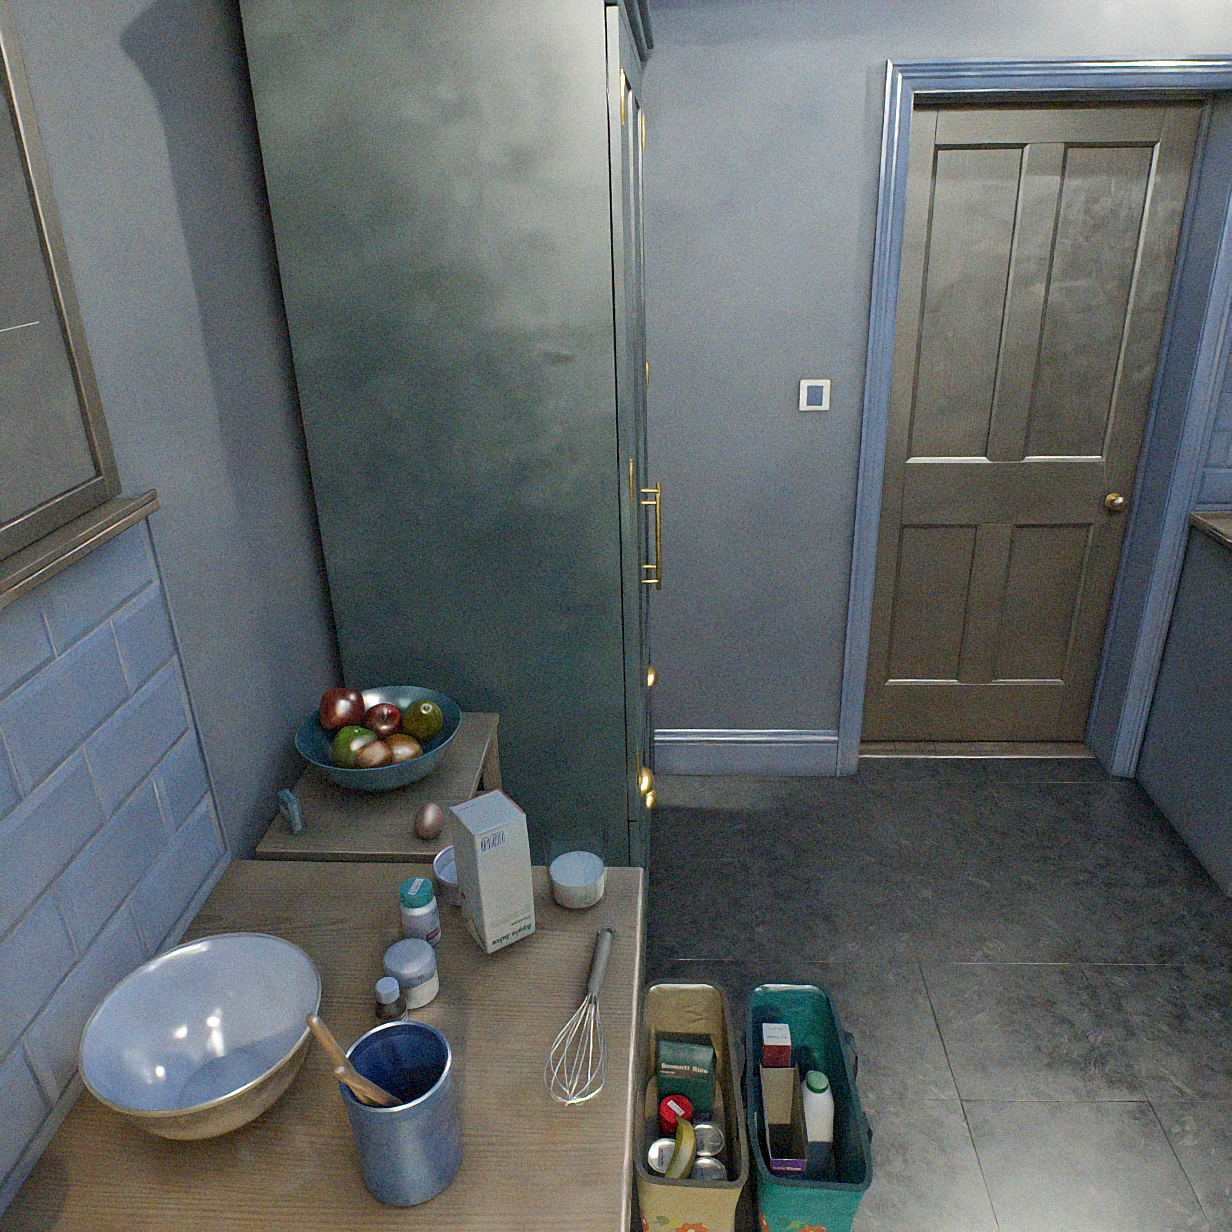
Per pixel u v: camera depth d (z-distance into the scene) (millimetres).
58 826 1004
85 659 1054
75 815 1034
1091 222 2621
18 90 915
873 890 2632
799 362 2627
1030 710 3241
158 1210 905
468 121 1429
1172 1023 2177
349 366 1591
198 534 1325
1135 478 2888
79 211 1051
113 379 1120
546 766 1893
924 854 2766
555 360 1568
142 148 1176
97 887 1072
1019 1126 1953
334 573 1748
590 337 1550
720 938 2482
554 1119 990
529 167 1451
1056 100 2467
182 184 1275
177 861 1248
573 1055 1064
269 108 1436
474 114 1425
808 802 3017
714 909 2583
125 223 1141
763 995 2000
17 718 941
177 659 1260
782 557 2862
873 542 2818
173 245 1253
